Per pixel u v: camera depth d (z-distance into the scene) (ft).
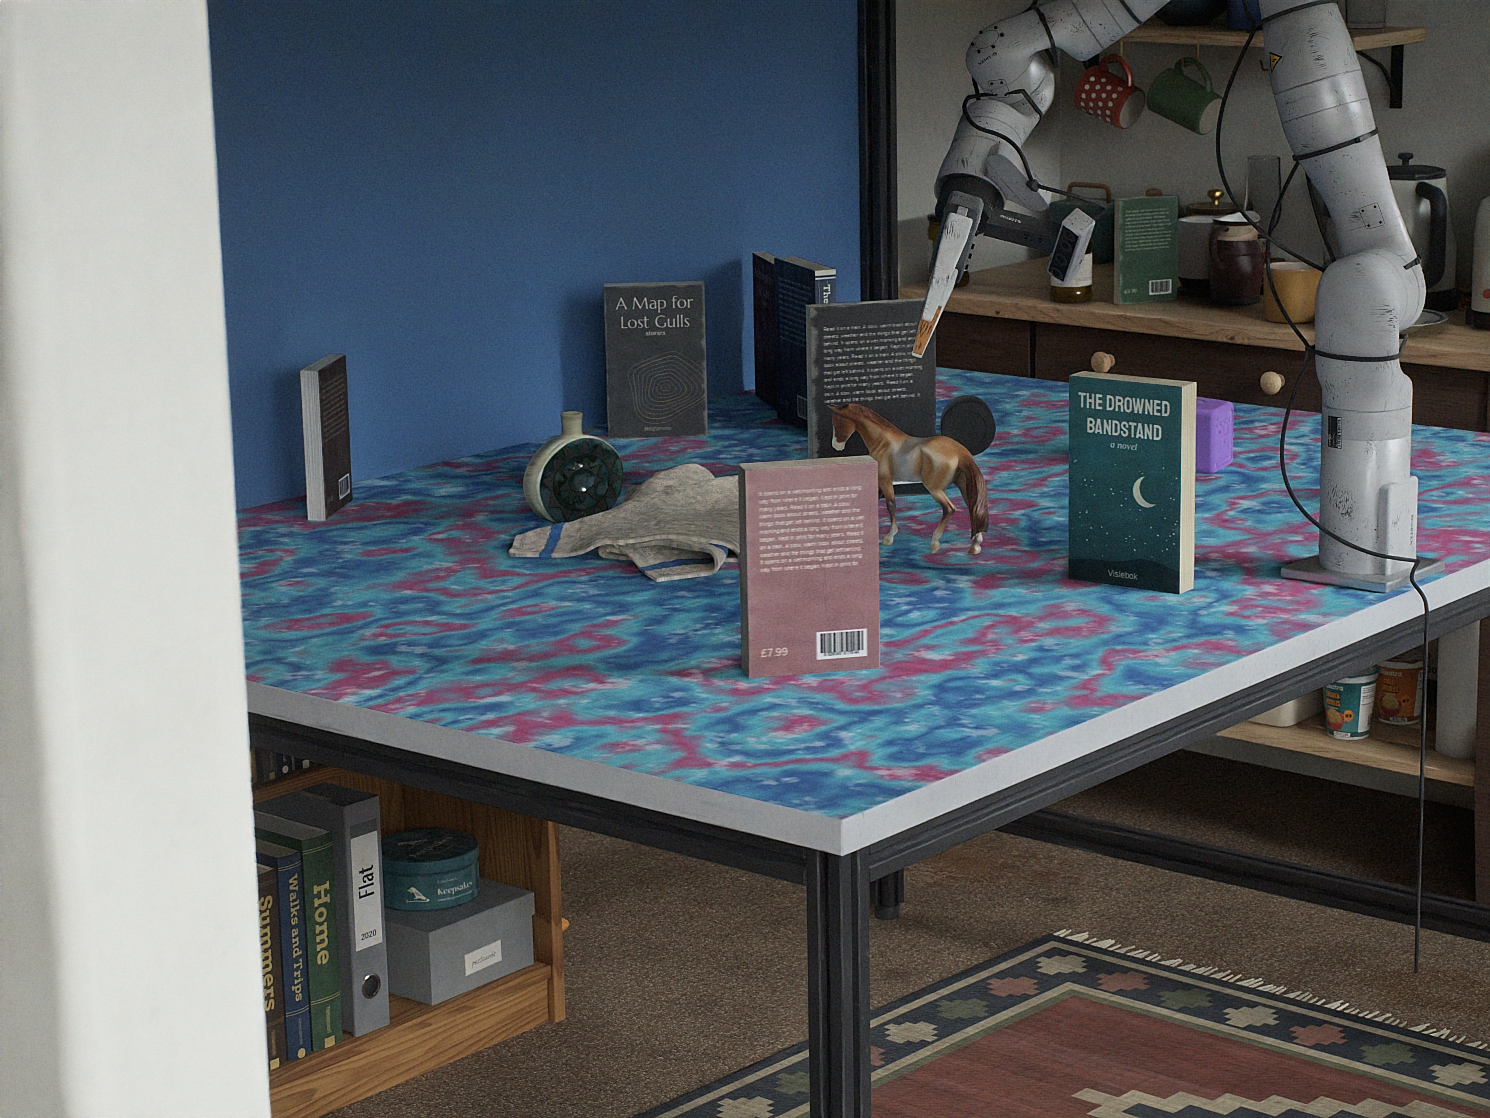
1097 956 15.393
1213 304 16.648
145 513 4.025
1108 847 15.027
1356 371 10.889
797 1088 13.903
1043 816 15.239
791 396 13.986
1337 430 10.974
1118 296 16.694
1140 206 16.626
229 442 4.120
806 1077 14.021
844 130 15.117
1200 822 17.401
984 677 9.992
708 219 14.454
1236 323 16.055
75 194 3.878
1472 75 16.775
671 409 13.764
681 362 13.719
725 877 16.673
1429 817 17.408
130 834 4.078
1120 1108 13.632
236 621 4.164
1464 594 11.265
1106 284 17.380
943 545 11.735
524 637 10.573
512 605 10.993
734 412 14.312
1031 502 12.407
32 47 3.802
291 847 13.558
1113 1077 13.961
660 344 13.697
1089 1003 14.808
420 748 9.668
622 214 14.010
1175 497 10.892
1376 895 14.136
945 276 10.494
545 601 11.038
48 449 3.902
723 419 14.158
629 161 13.999
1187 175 18.039
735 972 15.333
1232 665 10.110
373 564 11.618
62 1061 4.083
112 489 3.981
